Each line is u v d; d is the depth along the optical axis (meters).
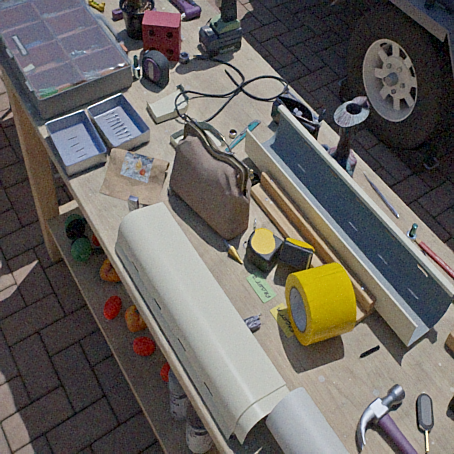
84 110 1.610
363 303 1.257
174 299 1.178
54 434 1.990
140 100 1.649
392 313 1.215
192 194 1.370
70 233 2.159
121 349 1.943
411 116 2.694
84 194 1.431
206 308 1.166
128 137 1.552
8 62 1.714
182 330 1.156
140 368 1.907
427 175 2.831
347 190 1.389
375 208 1.312
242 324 1.162
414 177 2.817
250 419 1.042
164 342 1.207
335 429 1.120
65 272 2.379
